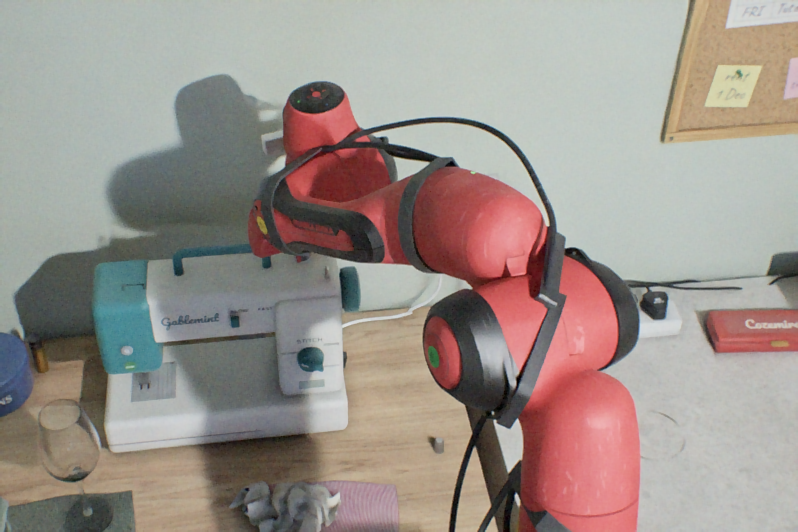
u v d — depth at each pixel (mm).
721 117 1771
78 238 1757
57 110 1598
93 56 1549
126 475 1646
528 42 1636
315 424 1687
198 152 1681
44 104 1589
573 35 1640
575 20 1623
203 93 1614
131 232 1764
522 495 989
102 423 1725
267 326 1580
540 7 1600
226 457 1675
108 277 1558
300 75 1617
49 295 1827
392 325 1907
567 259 1029
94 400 1762
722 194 1894
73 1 1491
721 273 2023
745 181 1882
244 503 1553
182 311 1537
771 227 1964
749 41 1682
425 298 1956
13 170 1655
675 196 1881
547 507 954
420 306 1914
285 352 1602
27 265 1779
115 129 1633
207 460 1670
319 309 1555
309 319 1565
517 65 1660
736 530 1584
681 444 1707
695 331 1905
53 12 1498
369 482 1642
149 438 1654
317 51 1595
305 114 1282
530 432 960
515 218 1001
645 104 1743
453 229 1022
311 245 1215
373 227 1114
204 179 1716
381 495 1622
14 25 1502
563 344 966
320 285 1556
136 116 1624
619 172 1828
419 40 1607
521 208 1007
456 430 1723
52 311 1851
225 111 1640
